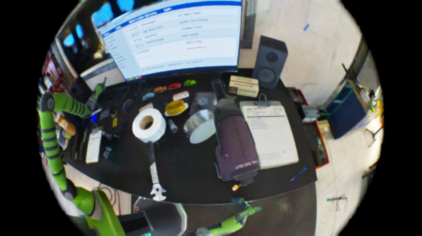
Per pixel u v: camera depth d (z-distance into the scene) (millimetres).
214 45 516
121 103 652
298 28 656
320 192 990
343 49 616
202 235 215
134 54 509
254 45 880
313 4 395
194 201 364
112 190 1195
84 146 476
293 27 663
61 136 1035
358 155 1029
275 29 722
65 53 547
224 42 502
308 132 635
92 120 574
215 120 266
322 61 872
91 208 244
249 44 860
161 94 664
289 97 602
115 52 468
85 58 1301
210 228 239
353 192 658
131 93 699
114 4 1475
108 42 403
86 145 491
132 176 413
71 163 404
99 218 255
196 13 378
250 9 604
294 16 573
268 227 905
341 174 1008
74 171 1235
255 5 566
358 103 782
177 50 529
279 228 861
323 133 1358
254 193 365
